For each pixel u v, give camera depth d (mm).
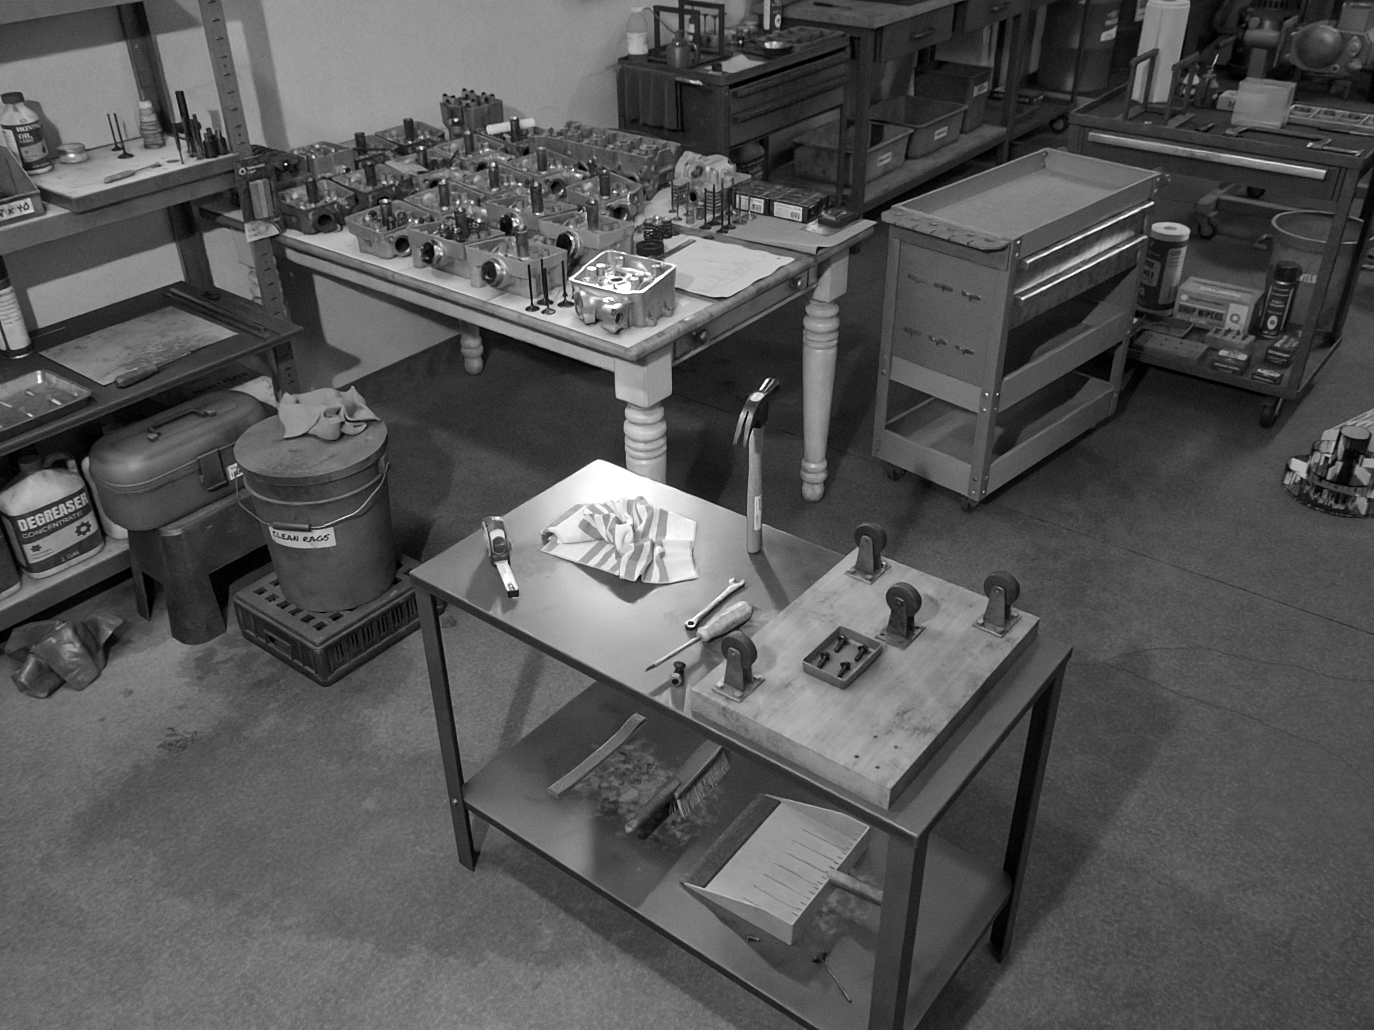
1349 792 2379
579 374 4000
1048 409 3589
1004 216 3086
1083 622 2846
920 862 1485
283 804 2389
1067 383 3644
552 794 2154
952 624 1714
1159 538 3140
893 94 5792
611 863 2021
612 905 2171
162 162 2727
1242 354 3657
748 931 1902
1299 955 2064
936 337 3057
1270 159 3259
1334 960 2054
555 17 3927
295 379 3131
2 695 2676
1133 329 3772
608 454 3548
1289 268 3738
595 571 1898
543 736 2282
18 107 2596
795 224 2944
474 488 3396
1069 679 2675
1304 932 2103
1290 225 4017
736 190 3024
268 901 2189
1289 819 2322
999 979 2031
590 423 3711
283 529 2558
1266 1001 1990
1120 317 3356
